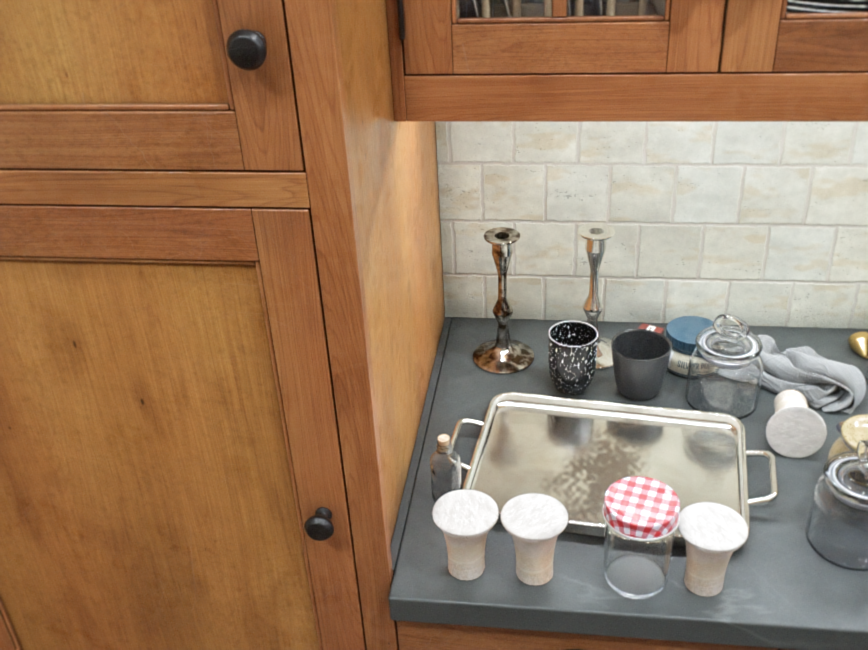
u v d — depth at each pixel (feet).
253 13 2.629
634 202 4.923
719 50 3.437
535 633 3.799
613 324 5.290
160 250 3.078
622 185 4.882
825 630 3.469
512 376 4.910
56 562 3.993
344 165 2.834
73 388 3.472
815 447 4.219
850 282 5.000
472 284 5.306
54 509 3.824
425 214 4.615
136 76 2.800
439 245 5.142
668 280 5.134
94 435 3.581
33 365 3.439
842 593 3.598
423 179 4.520
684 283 5.131
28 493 3.795
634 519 3.425
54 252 3.136
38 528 3.896
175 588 3.981
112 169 2.966
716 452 4.295
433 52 3.574
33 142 2.931
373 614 3.866
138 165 2.926
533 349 5.115
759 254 4.984
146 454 3.598
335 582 3.795
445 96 3.659
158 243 3.065
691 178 4.814
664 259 5.071
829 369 4.514
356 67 3.068
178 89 2.804
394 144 3.760
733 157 4.728
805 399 4.445
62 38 2.768
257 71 2.715
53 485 3.752
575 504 4.050
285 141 2.818
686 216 4.926
